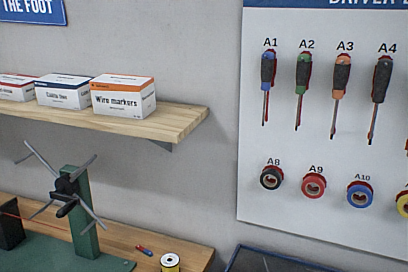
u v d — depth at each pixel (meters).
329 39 0.938
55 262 1.325
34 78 1.261
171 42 1.129
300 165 1.104
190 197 1.341
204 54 1.102
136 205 1.464
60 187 1.168
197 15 1.064
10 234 1.372
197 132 1.220
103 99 1.094
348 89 0.967
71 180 1.163
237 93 1.110
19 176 1.677
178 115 1.101
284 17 0.958
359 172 1.043
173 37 1.120
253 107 1.089
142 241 1.426
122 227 1.503
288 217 1.191
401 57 0.893
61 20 1.247
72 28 1.250
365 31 0.901
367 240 1.116
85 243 1.303
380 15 0.876
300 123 1.053
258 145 1.131
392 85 0.924
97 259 1.331
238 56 1.064
